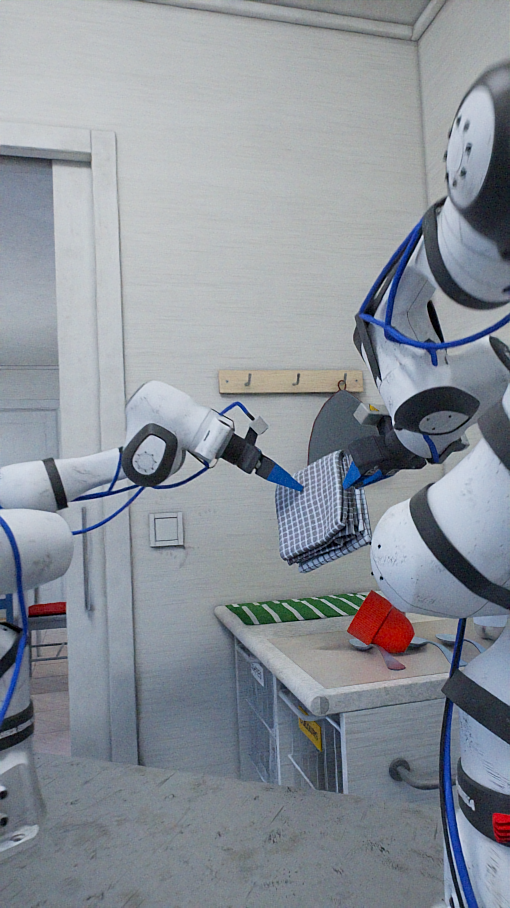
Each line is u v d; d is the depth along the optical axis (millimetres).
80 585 1544
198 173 1639
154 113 1619
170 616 1554
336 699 885
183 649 1558
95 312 1592
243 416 1631
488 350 762
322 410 1644
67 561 844
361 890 616
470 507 491
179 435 1075
